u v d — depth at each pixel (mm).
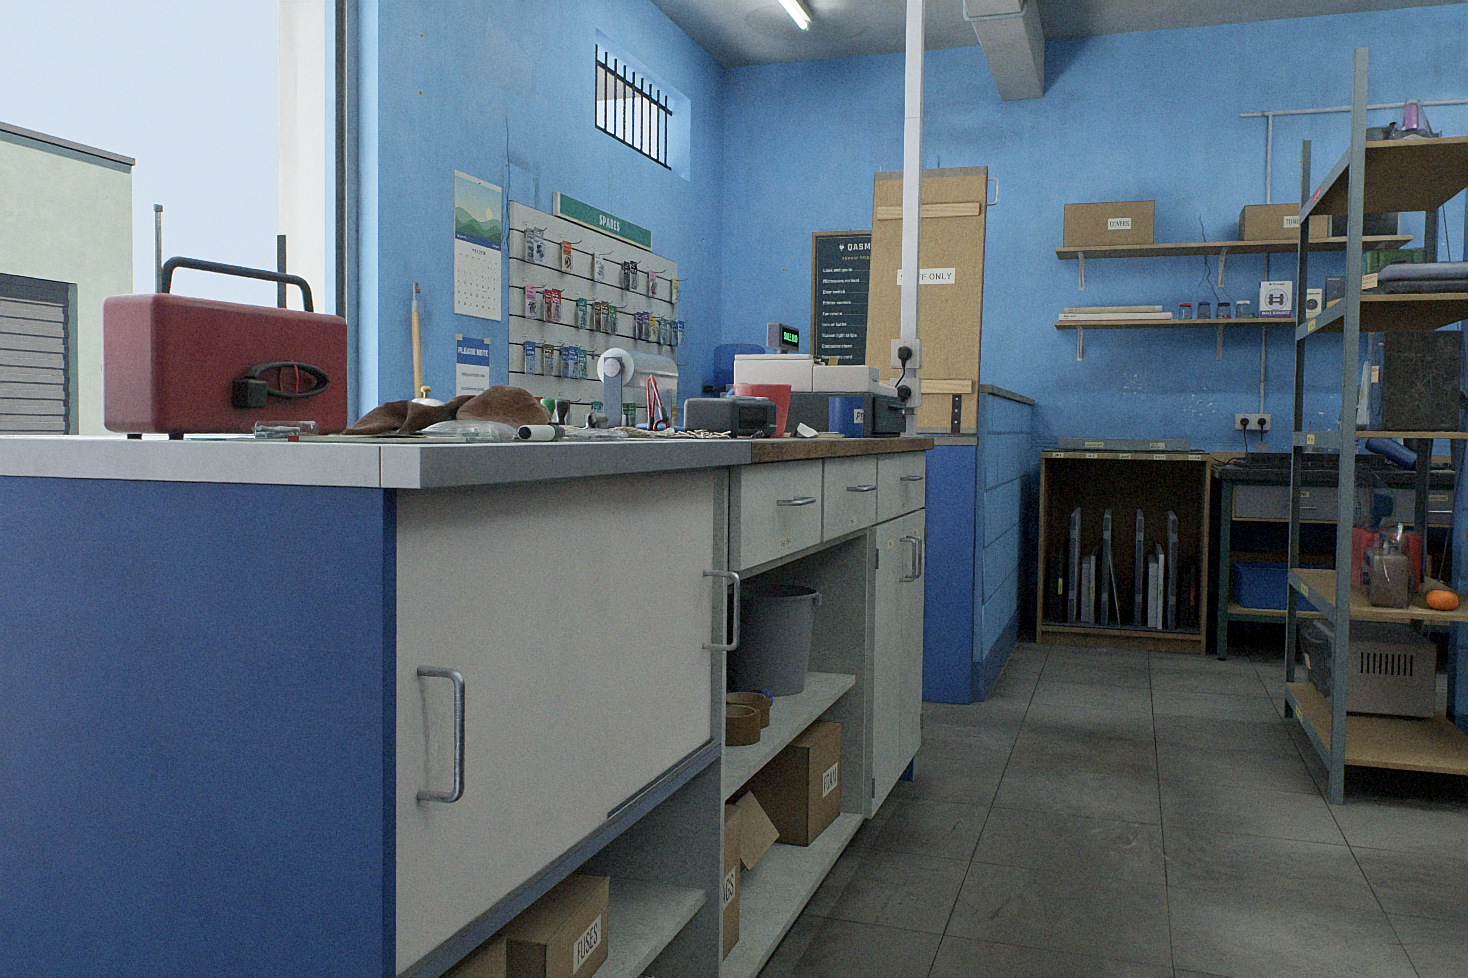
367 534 896
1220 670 4749
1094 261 5776
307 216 3546
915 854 2643
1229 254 5585
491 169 4074
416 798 950
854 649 2567
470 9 3921
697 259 6015
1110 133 5732
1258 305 5554
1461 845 2743
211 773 950
